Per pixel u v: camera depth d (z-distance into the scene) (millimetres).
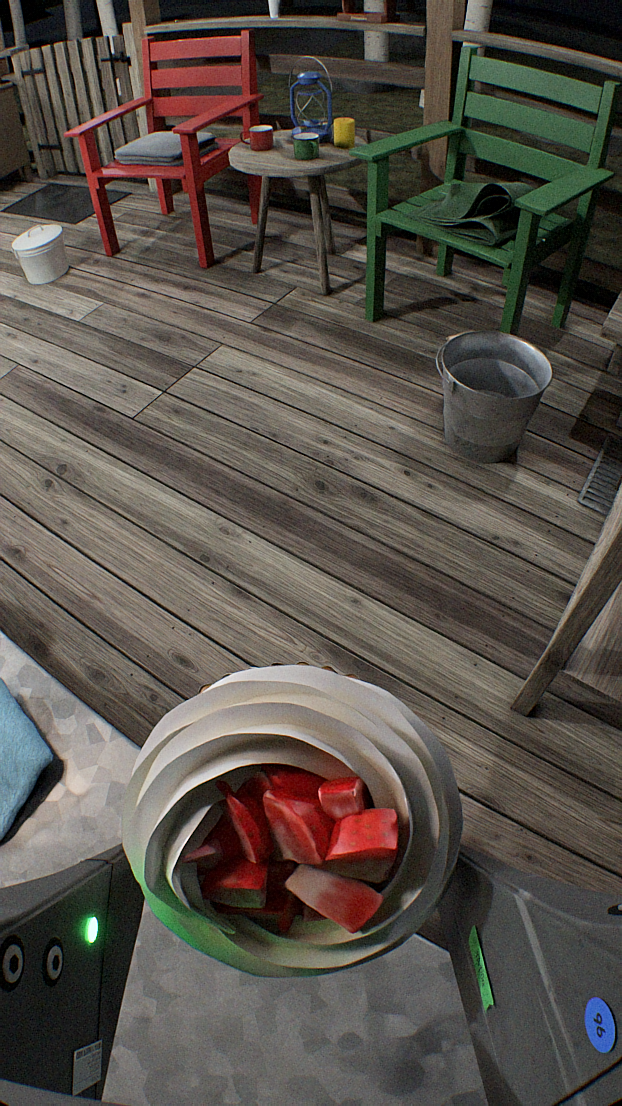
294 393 1867
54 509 1638
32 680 408
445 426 1684
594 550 1191
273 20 1840
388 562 1486
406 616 1409
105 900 98
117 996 97
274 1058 261
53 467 1736
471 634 1360
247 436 1764
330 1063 259
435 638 1359
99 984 89
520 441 1709
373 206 1729
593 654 1056
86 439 1798
